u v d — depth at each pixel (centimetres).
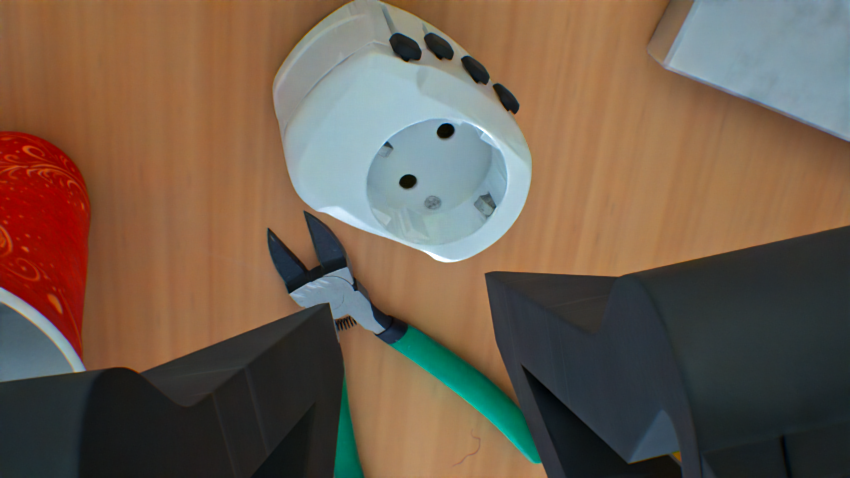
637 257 36.8
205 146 31.8
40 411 6.1
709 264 6.2
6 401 6.2
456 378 36.8
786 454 5.6
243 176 32.6
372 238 34.5
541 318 9.8
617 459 10.2
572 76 32.8
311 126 25.9
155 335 35.0
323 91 25.8
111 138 31.2
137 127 31.1
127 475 6.5
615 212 35.7
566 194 35.0
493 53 31.9
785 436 5.6
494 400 37.7
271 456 11.1
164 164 31.9
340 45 27.5
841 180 36.7
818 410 5.7
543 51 32.2
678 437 6.0
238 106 31.4
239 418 8.9
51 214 26.8
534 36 31.9
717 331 5.8
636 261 36.9
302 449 11.1
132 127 31.1
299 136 26.1
